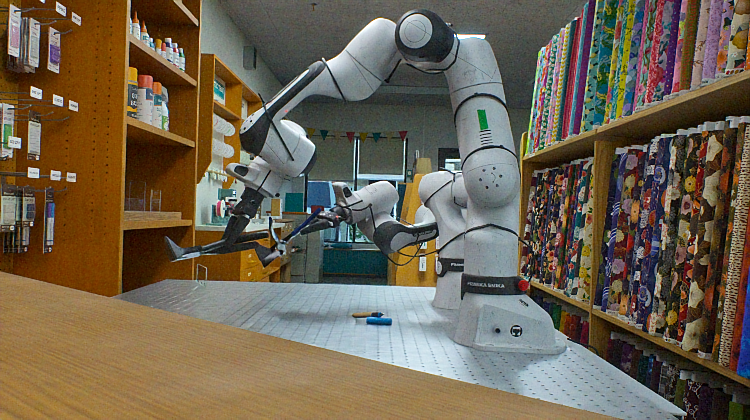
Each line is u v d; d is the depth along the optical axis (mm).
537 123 3374
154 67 2645
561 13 5700
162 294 1932
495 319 1284
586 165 2672
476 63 1312
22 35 1968
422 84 8998
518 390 982
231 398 181
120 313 316
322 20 6126
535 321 1275
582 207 2668
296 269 9436
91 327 278
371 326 1496
